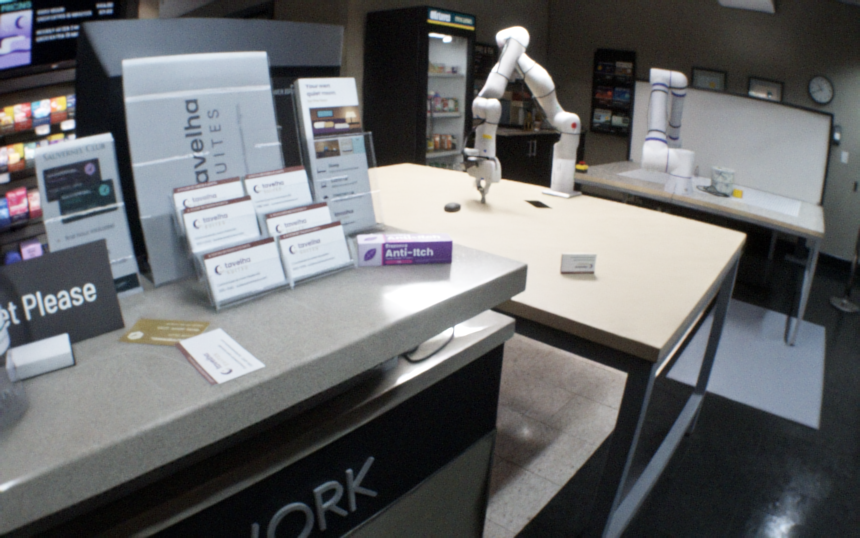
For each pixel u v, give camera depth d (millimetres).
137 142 538
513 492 1779
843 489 1572
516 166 5072
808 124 3323
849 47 3643
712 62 4779
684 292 1162
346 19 3799
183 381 389
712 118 3906
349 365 477
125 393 363
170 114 568
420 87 3689
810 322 3153
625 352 961
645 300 1110
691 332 3015
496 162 1787
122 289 538
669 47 5054
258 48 778
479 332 958
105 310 452
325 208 648
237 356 432
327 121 728
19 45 2013
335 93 735
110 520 464
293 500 689
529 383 2483
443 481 999
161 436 338
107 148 518
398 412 824
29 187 2488
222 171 631
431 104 3711
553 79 6146
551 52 6045
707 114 3926
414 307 544
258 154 671
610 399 2346
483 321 1002
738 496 1659
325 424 686
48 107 2292
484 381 1010
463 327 975
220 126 624
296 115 896
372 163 4222
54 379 366
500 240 1493
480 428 1053
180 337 456
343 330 489
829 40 3778
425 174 2481
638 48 5302
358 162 772
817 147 3322
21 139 2356
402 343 527
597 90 5779
